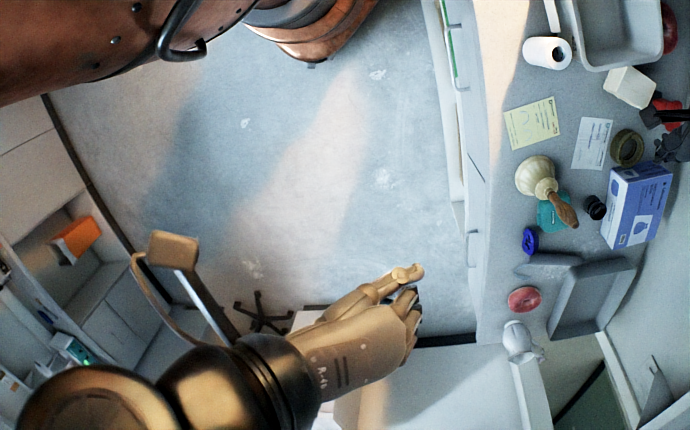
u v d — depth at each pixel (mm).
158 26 160
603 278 555
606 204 446
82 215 1915
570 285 540
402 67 1154
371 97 1257
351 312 175
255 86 1294
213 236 1930
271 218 1756
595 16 275
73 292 1904
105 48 136
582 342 2088
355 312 175
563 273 569
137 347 1971
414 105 1246
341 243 1786
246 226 1826
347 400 1635
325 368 151
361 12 843
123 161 1669
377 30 1076
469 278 920
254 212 1749
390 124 1318
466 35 435
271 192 1644
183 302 2535
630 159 374
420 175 1446
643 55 237
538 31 319
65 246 1613
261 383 117
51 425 55
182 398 95
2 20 57
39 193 1347
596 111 362
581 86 347
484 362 1897
